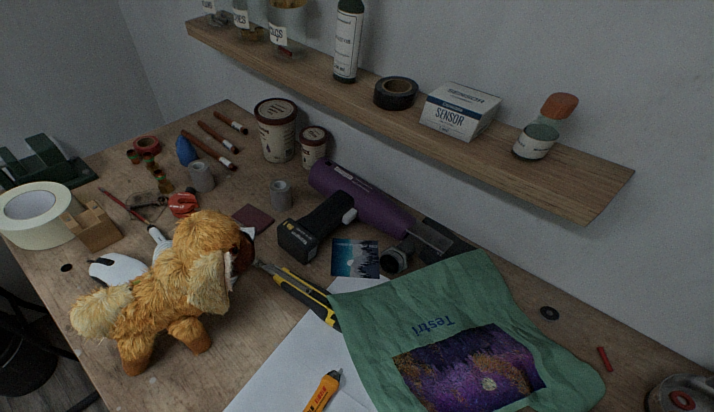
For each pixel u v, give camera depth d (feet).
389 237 1.873
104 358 1.466
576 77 1.164
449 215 1.862
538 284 1.667
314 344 1.485
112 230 1.816
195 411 1.326
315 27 1.795
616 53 1.068
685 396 1.316
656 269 1.331
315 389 1.366
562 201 1.130
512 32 1.216
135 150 2.344
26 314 4.581
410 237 1.820
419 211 2.002
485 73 1.346
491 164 1.232
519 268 1.727
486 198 1.646
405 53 1.525
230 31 2.020
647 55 1.025
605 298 1.534
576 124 1.237
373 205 1.774
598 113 1.178
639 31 1.009
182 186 2.163
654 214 1.234
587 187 1.144
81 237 1.721
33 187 1.899
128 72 3.691
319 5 1.705
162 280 1.167
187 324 1.305
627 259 1.379
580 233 1.443
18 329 3.408
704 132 1.035
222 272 1.135
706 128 1.027
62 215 1.711
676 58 0.989
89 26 3.253
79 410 3.908
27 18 2.949
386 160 1.956
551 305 1.595
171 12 2.716
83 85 3.488
